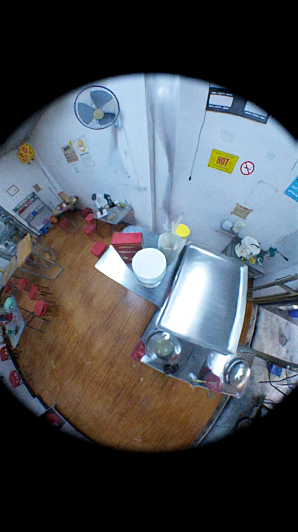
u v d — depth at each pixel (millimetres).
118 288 1908
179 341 827
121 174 1354
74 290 1910
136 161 965
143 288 389
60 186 2354
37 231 2509
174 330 292
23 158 1017
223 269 376
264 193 636
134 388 1070
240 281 346
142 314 1676
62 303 1776
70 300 1809
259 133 284
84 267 2156
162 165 999
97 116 410
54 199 2811
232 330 268
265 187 587
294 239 685
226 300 320
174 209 1553
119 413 811
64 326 1554
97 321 1627
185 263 398
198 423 637
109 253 471
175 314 315
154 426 678
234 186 791
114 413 805
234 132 387
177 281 366
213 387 500
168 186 1238
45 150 1146
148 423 714
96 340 1466
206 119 400
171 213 1659
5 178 1056
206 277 366
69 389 953
